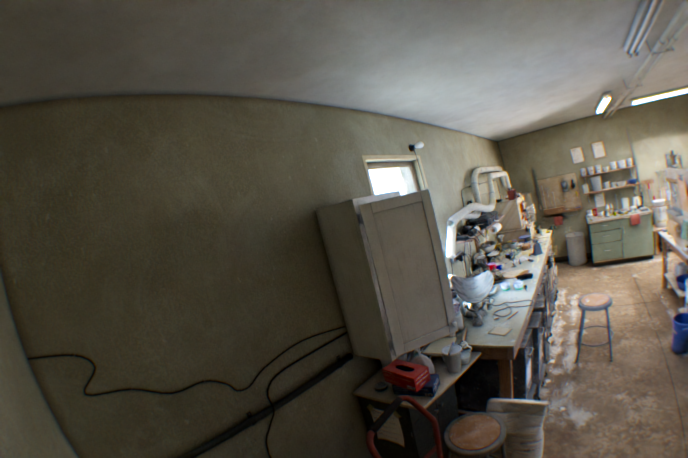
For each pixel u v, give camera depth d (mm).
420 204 1553
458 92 2123
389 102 2099
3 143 607
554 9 952
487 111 2882
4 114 600
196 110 1235
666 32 826
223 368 1153
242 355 1230
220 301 1208
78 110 838
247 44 988
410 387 1421
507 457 1372
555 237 4983
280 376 1345
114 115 954
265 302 1366
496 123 3618
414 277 1542
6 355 450
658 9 656
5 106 600
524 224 4136
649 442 925
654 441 903
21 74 533
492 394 1894
